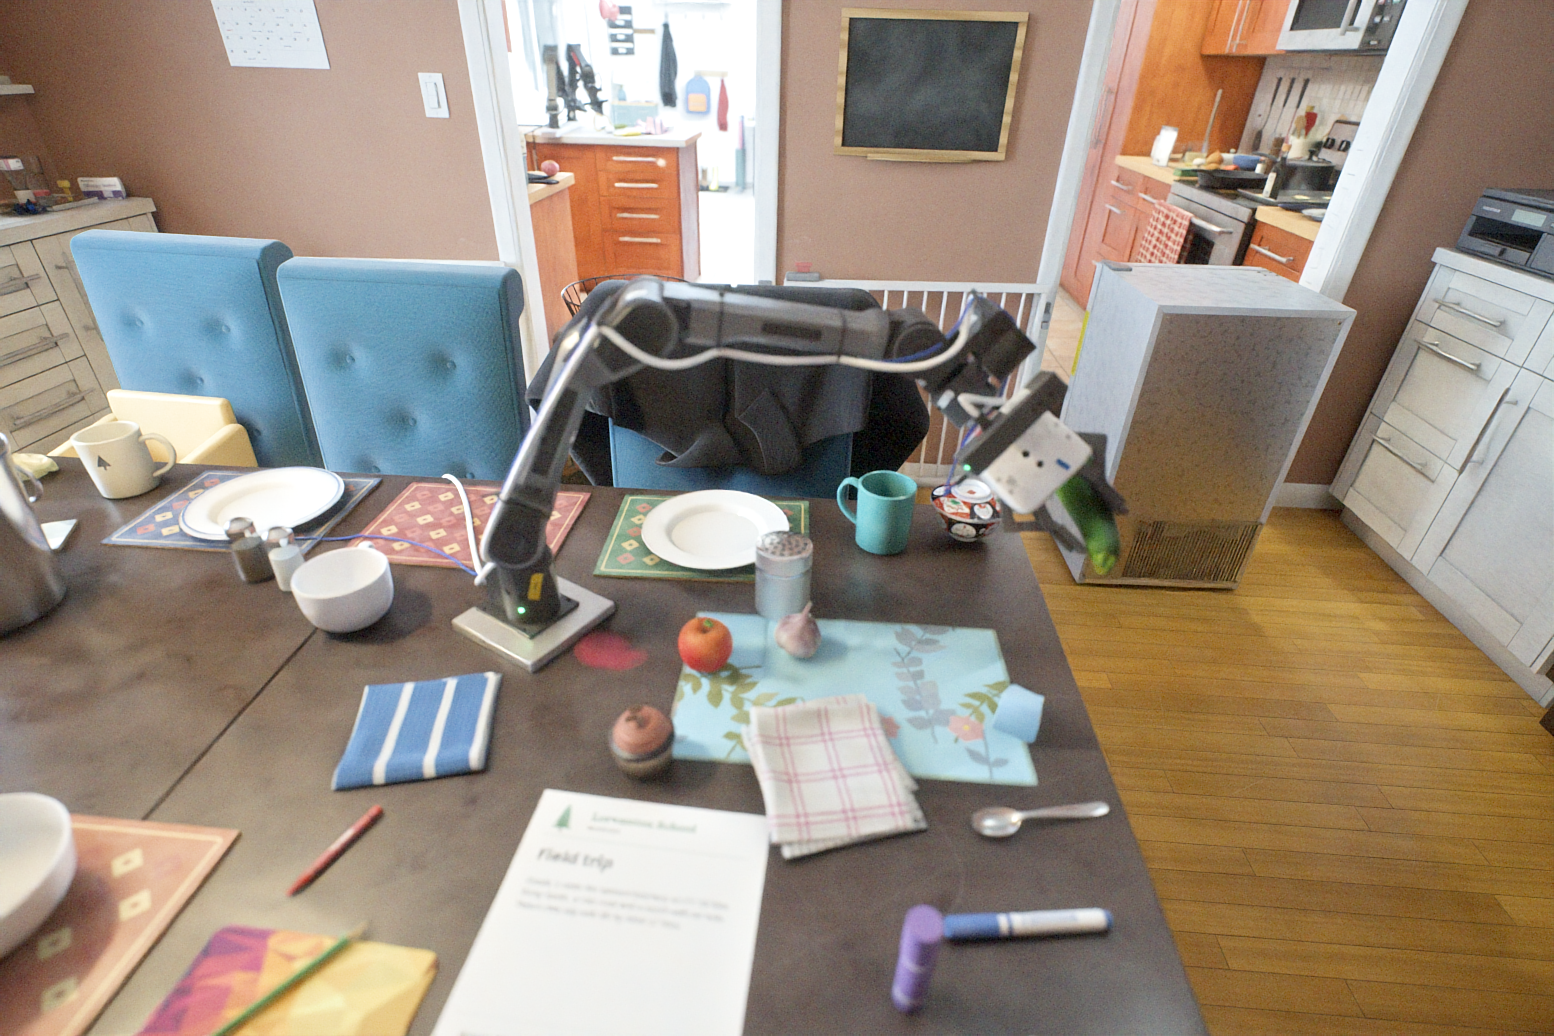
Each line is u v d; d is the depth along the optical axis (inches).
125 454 44.24
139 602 37.04
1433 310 87.07
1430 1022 49.82
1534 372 74.61
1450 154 84.17
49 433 82.62
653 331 28.07
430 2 83.15
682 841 26.56
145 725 30.45
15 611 34.72
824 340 29.75
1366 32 102.00
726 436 50.89
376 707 31.27
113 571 39.13
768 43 82.52
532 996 22.11
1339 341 73.47
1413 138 83.60
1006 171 88.11
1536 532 73.48
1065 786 29.01
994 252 92.94
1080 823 27.61
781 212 92.17
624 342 27.70
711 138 338.37
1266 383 75.96
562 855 25.98
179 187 95.49
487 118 88.35
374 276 54.68
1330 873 58.87
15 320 78.47
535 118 247.66
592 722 31.17
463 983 22.36
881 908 24.67
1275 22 127.45
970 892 25.22
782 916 24.36
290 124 90.70
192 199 96.17
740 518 44.40
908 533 42.14
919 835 27.02
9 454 33.90
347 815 27.14
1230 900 56.76
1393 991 51.44
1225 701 74.55
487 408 57.71
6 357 76.27
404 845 26.18
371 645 34.82
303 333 56.38
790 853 25.80
